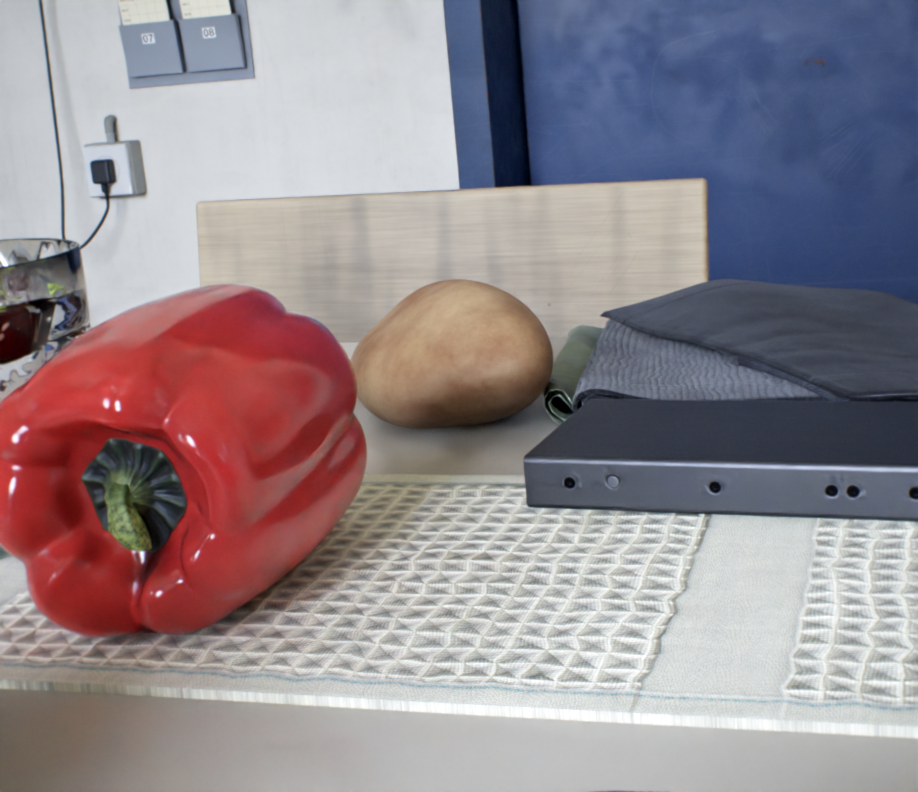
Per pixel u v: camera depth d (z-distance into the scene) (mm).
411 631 386
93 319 2700
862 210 2435
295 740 338
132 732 350
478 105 2376
